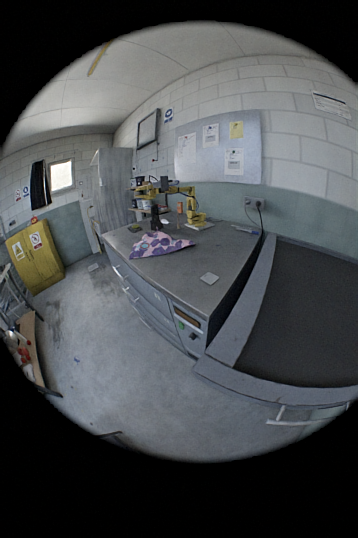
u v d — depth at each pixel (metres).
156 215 0.754
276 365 0.131
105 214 1.370
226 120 0.636
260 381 0.100
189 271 0.409
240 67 0.276
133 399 0.293
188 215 0.749
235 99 0.513
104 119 0.954
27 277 0.545
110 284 1.399
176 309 0.337
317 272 0.367
